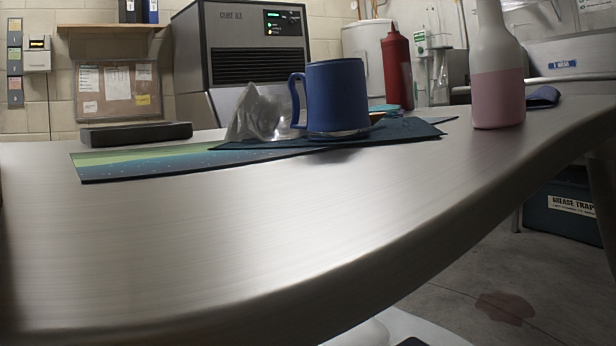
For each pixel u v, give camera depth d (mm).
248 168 366
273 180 302
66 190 293
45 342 81
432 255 149
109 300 111
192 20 2320
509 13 2120
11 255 142
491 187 181
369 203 204
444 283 1282
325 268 128
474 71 399
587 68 1568
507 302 1035
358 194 228
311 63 492
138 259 152
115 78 2527
